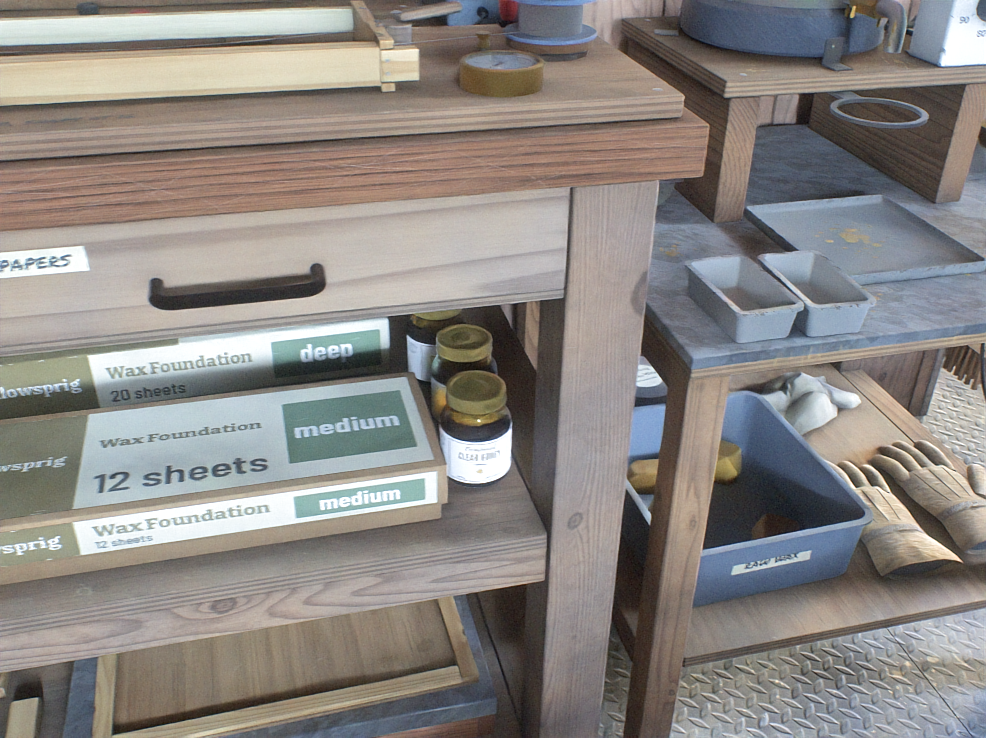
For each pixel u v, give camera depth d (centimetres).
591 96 68.6
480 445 93.1
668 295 99.4
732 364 90.5
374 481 87.3
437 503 90.5
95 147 61.4
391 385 99.6
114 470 86.9
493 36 83.6
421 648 114.2
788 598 123.1
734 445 142.6
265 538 88.3
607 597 96.6
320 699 106.7
